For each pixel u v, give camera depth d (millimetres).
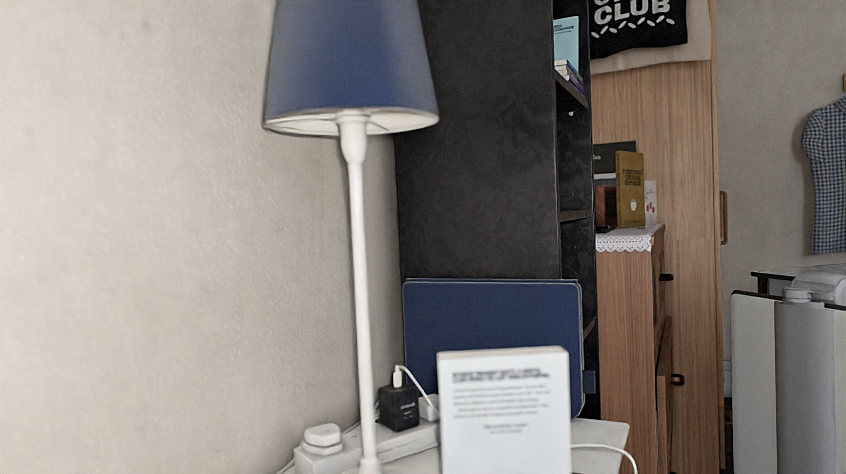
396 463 775
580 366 886
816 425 995
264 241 764
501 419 557
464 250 992
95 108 549
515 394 556
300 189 838
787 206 2892
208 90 680
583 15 1269
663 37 1917
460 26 971
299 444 823
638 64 1986
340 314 927
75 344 526
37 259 497
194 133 659
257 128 757
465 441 556
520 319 916
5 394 471
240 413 717
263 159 766
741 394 1173
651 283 1302
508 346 927
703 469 2044
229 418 699
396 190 1117
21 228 486
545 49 916
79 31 536
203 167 670
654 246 1445
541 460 560
